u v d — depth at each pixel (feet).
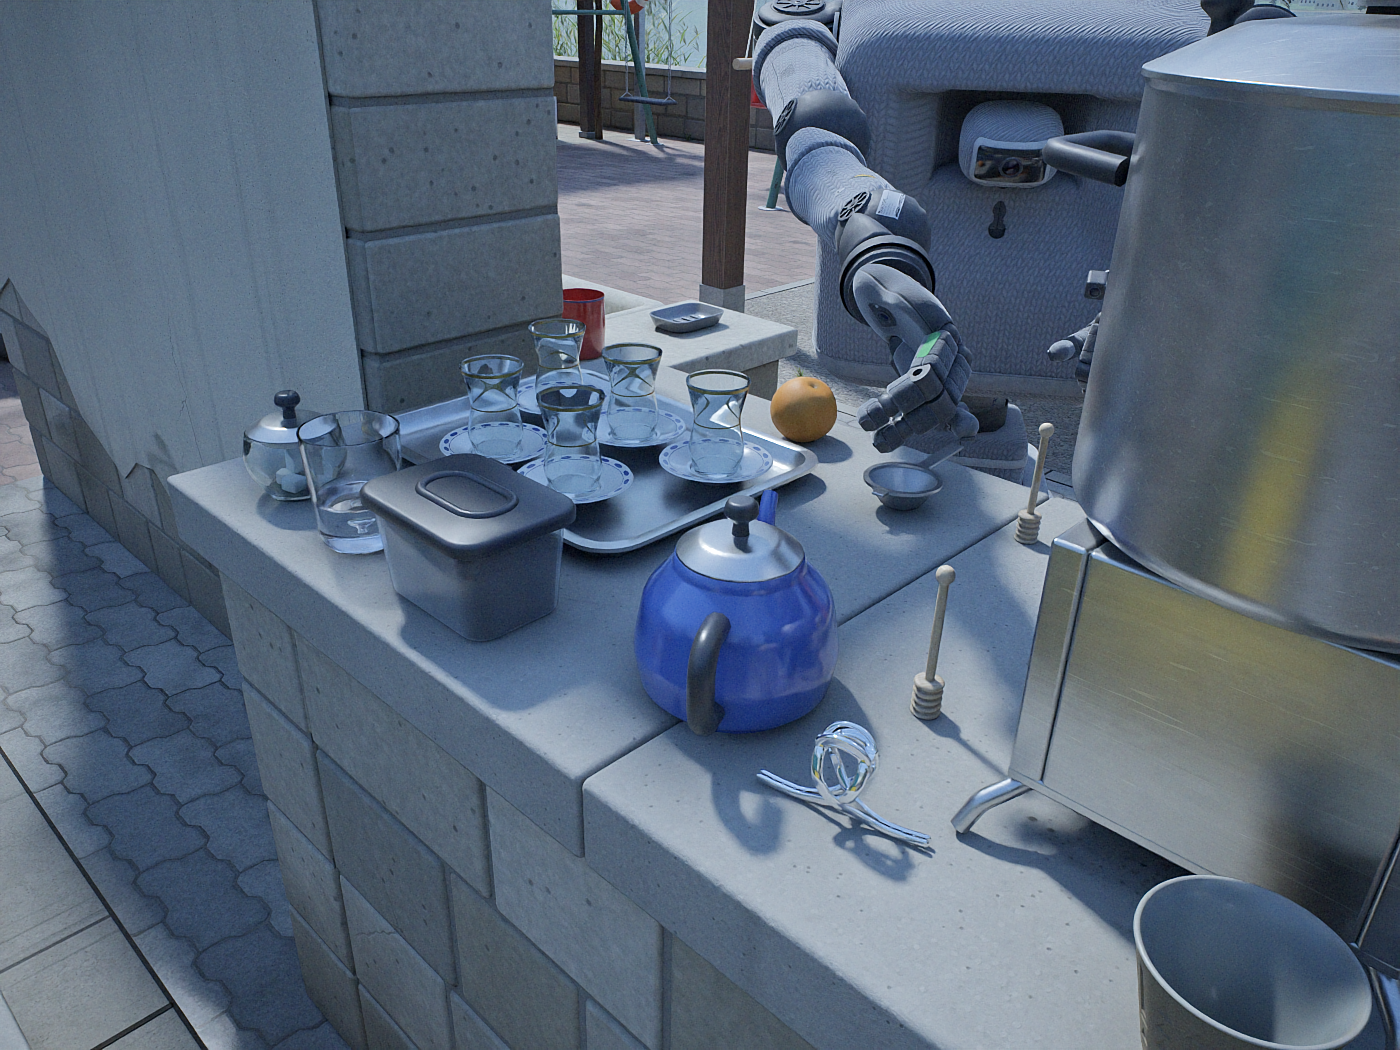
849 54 3.749
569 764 2.155
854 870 1.909
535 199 4.569
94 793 5.492
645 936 2.255
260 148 4.370
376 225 4.079
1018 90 3.659
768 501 2.544
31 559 7.684
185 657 6.613
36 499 8.569
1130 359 1.542
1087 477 1.692
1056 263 4.011
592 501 3.102
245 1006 4.369
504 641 2.554
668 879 1.991
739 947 1.894
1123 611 1.677
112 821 5.312
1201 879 1.567
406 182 4.110
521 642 2.552
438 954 3.164
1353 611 1.372
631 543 2.866
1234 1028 1.586
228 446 5.669
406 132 4.043
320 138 4.008
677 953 2.188
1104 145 1.844
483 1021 3.122
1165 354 1.466
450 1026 3.334
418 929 3.218
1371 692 1.453
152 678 6.407
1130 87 3.584
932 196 4.034
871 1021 1.694
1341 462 1.313
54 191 6.377
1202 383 1.416
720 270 13.210
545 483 3.276
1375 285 1.228
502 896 2.706
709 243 13.199
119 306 6.198
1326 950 1.476
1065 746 1.835
